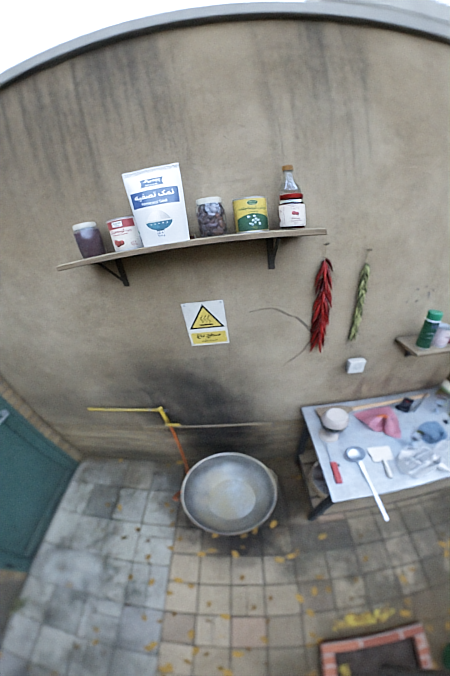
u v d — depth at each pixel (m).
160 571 0.917
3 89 0.365
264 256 0.753
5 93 0.376
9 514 0.933
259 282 0.810
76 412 1.374
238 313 0.890
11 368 1.155
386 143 0.490
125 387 1.179
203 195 0.639
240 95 0.446
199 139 0.534
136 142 0.536
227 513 1.078
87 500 1.400
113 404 1.282
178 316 0.906
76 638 0.461
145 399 1.232
